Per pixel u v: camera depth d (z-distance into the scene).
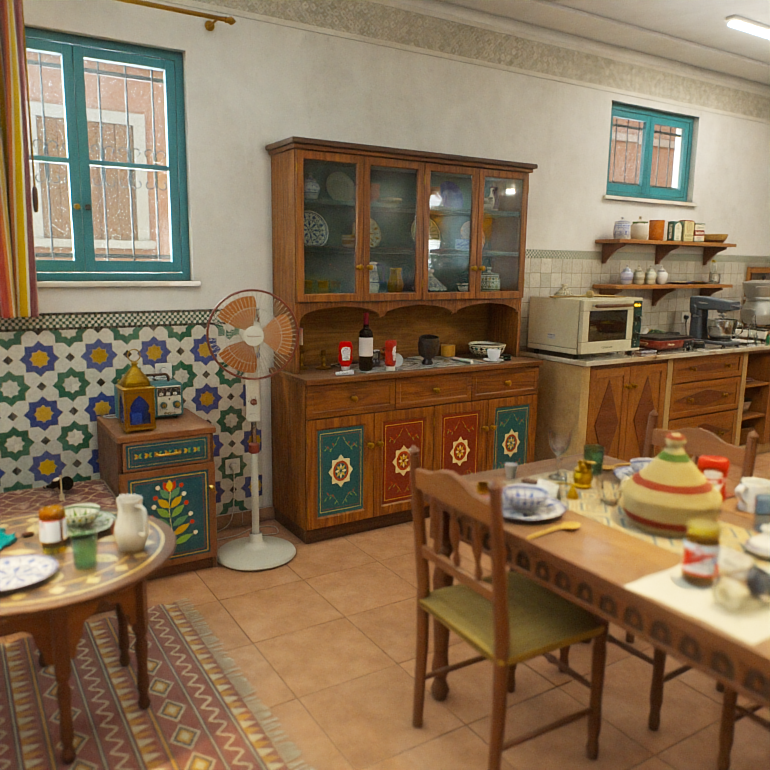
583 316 4.326
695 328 5.398
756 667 1.340
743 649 1.360
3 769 2.025
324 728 2.231
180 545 3.254
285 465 3.800
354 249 3.720
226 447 3.806
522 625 2.005
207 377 3.689
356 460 3.728
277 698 2.380
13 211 2.977
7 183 3.052
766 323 5.613
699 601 1.532
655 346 4.785
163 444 3.140
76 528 2.364
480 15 4.243
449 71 4.188
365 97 3.924
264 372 3.858
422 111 4.132
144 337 3.488
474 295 4.153
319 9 3.703
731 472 5.067
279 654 2.647
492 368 4.094
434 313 4.388
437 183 4.256
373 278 3.911
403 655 2.650
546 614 2.071
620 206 5.138
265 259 3.761
